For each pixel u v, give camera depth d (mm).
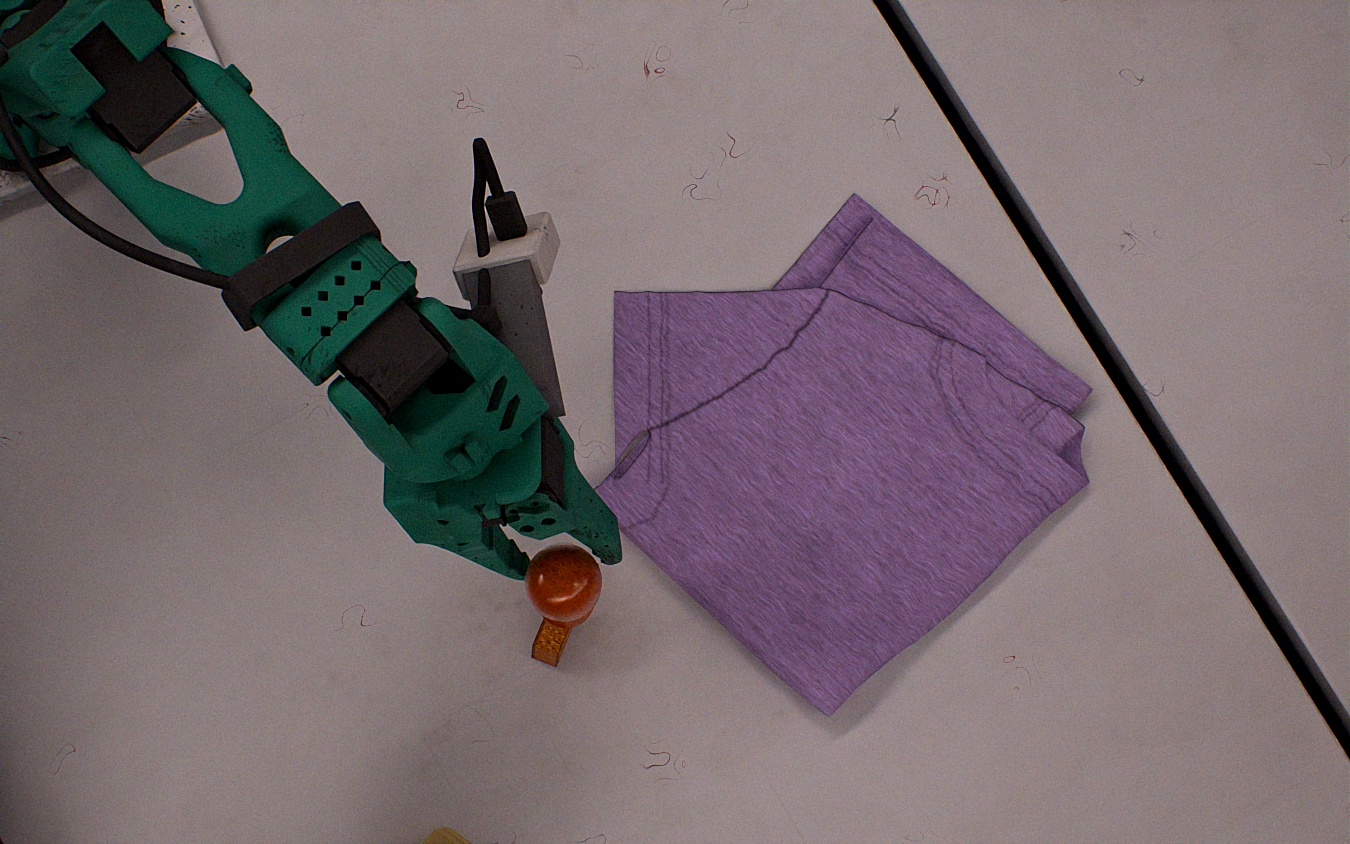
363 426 857
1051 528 1067
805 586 1049
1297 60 1120
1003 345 1081
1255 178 1106
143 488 1060
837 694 1032
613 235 1092
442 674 1045
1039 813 1038
